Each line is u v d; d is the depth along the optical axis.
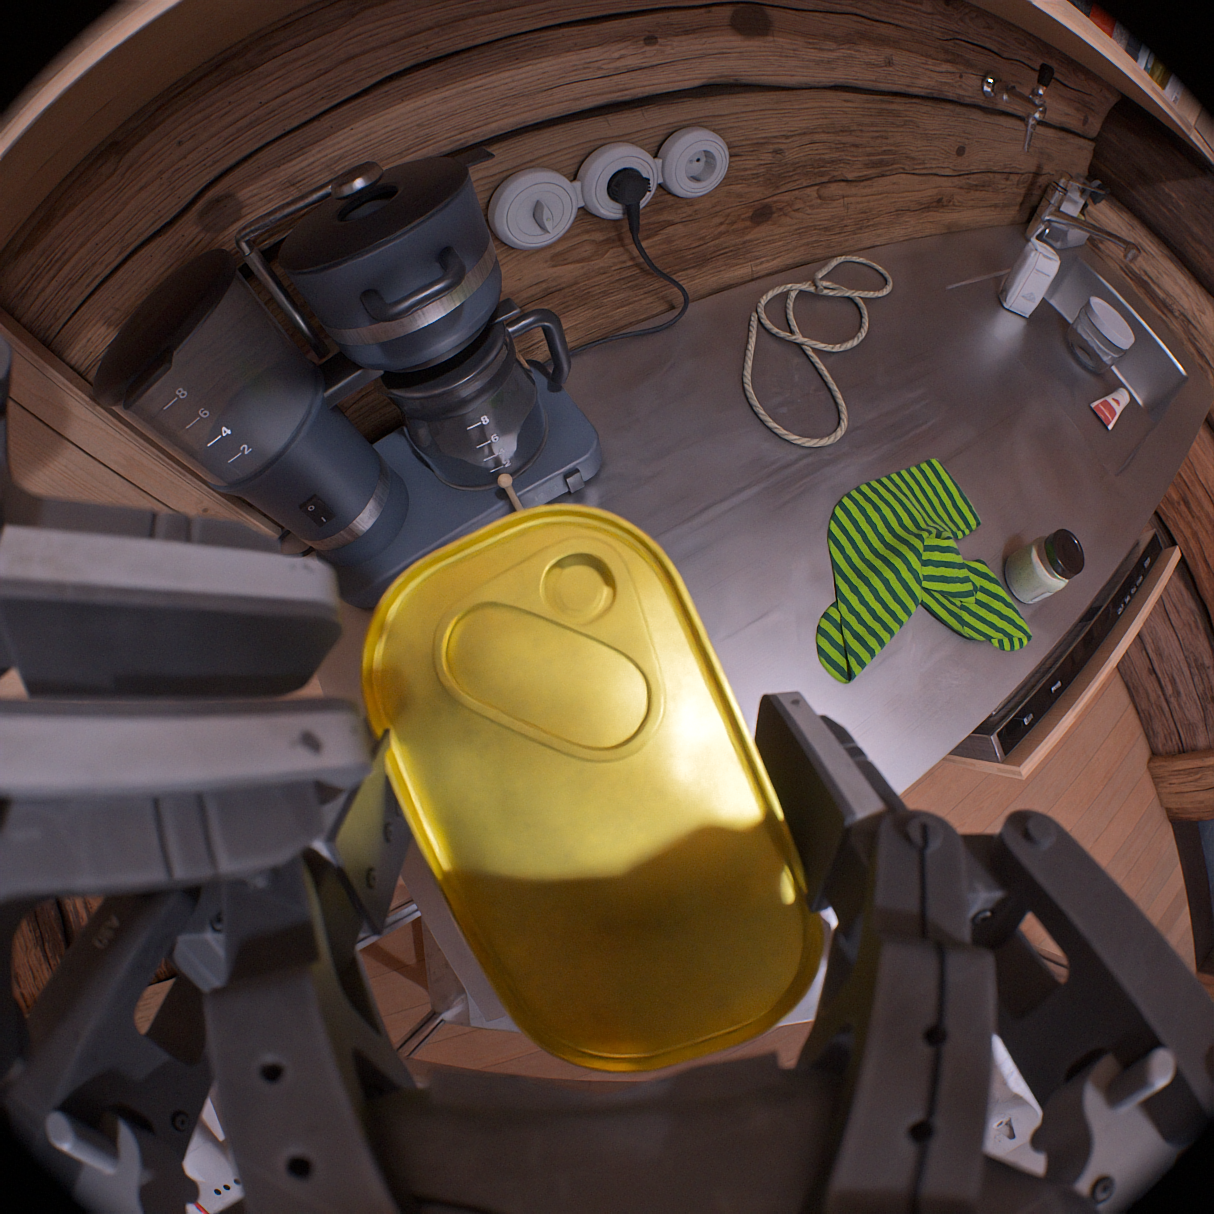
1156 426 0.464
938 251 0.593
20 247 0.101
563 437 0.479
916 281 0.570
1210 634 0.734
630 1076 1.047
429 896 0.415
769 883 0.073
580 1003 0.073
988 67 0.246
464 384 0.347
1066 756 1.139
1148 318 0.537
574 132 0.309
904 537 0.441
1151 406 0.635
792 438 0.496
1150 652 0.995
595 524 0.082
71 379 0.213
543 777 0.078
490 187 0.331
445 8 0.152
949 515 0.458
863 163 0.428
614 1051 0.071
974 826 1.138
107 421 0.266
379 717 0.081
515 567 0.081
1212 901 0.772
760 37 0.235
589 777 0.078
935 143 0.403
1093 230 0.438
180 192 0.177
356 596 0.459
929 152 0.420
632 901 0.074
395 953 1.211
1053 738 0.433
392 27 0.151
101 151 0.100
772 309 0.564
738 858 0.074
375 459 0.415
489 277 0.282
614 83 0.266
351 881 0.058
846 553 0.460
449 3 0.149
